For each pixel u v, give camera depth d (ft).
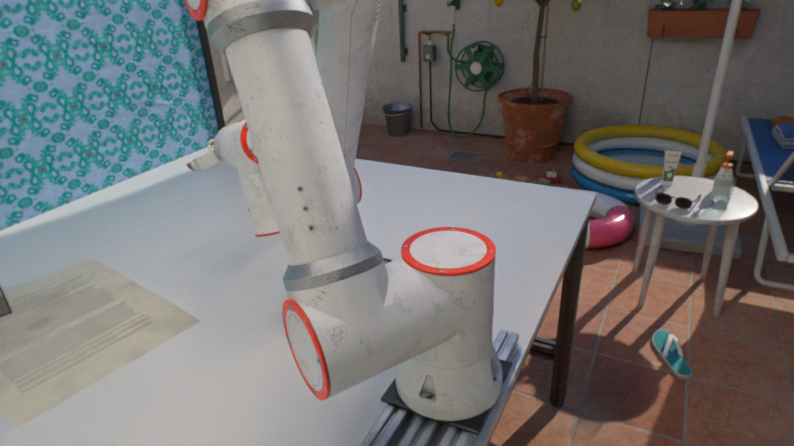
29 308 3.310
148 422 2.446
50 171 4.598
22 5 4.188
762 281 7.363
